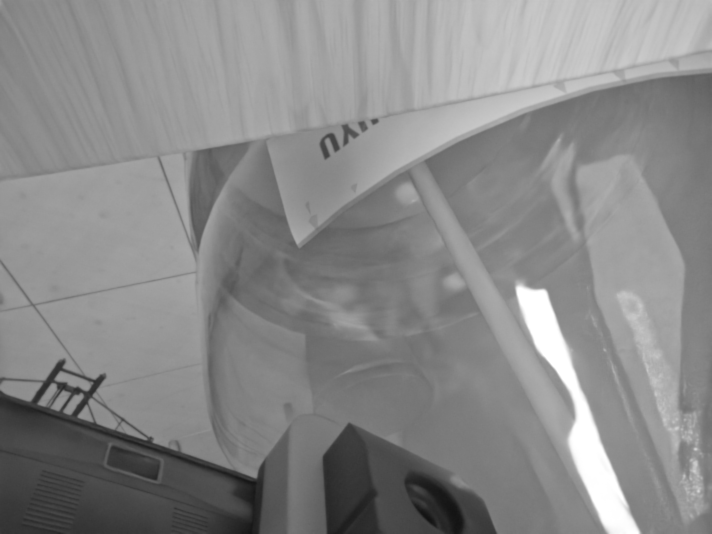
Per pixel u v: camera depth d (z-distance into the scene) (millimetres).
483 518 54
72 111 100
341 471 54
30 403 53
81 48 93
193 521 53
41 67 94
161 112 103
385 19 101
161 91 101
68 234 1095
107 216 1085
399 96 113
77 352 1336
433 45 107
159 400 1551
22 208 1033
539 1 106
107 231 1110
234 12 94
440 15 103
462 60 110
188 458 58
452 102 117
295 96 107
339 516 51
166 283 1245
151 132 106
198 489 56
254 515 57
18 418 50
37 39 91
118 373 1426
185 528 52
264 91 105
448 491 55
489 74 114
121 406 1528
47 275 1154
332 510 52
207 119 106
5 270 1122
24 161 104
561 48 114
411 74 110
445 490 55
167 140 108
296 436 60
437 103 116
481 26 106
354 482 51
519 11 106
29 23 89
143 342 1366
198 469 58
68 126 101
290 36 99
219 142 110
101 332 1307
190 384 1534
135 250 1159
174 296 1279
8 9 87
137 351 1384
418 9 101
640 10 113
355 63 105
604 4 110
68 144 104
